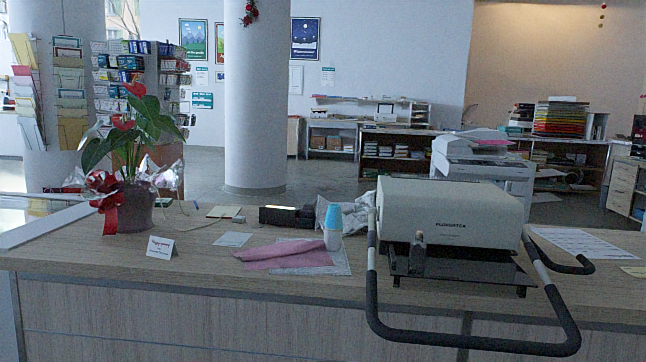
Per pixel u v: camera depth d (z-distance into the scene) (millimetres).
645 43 10676
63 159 4399
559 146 6937
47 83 4215
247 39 5326
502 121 11404
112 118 4106
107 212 1248
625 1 10532
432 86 9112
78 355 1157
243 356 1106
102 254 1144
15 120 7346
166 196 4498
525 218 4081
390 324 1045
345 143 9549
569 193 6797
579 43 10829
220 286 1056
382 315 1043
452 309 1021
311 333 1072
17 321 1152
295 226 1440
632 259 1280
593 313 973
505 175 3074
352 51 9132
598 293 1037
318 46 9166
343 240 1338
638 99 10955
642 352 995
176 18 9367
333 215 1209
